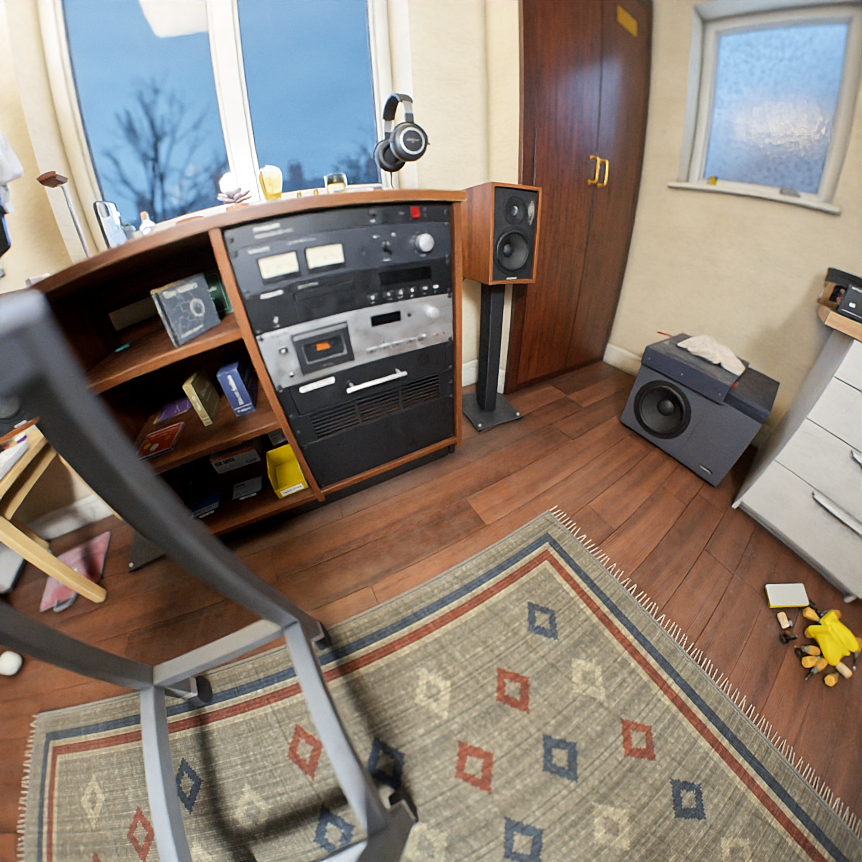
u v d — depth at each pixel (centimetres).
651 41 55.4
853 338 32.8
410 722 43.0
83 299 43.5
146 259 40.0
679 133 74.7
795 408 64.7
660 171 92.1
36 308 9.6
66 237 38.7
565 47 52.5
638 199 109.1
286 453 88.7
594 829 22.9
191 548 24.5
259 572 70.4
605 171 88.2
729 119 60.4
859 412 34.2
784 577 51.7
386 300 60.9
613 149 86.1
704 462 84.7
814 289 58.1
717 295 96.5
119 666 25.1
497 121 74.9
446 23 49.4
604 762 32.5
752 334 87.9
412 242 55.8
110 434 16.6
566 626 57.0
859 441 35.0
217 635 54.4
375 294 58.6
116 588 58.5
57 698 27.7
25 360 8.7
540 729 40.1
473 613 62.0
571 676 47.8
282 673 49.3
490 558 73.7
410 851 23.1
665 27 47.2
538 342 131.2
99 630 46.7
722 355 82.3
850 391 35.6
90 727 26.5
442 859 21.9
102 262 26.9
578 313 134.4
